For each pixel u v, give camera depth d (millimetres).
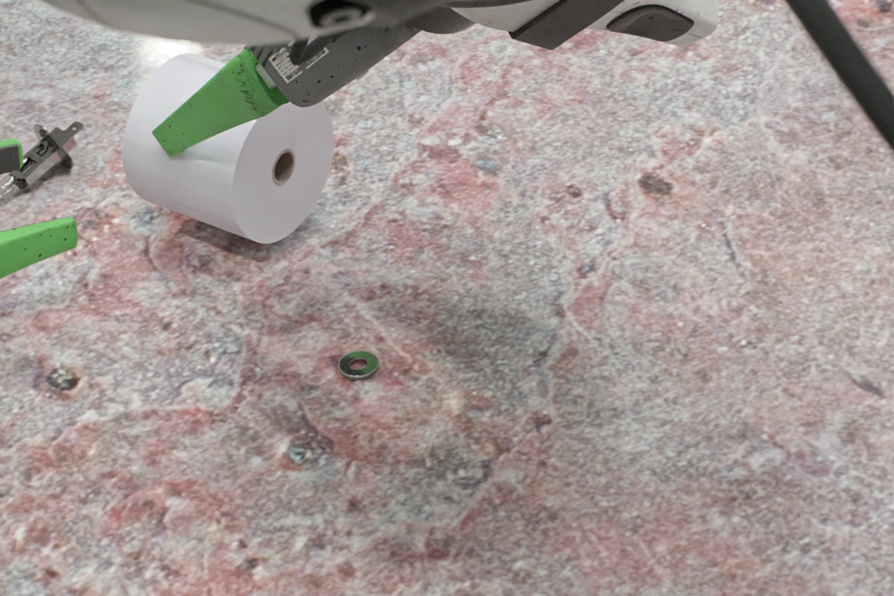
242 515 933
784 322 994
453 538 914
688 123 1104
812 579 884
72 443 972
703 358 981
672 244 1038
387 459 950
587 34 1166
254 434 968
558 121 1113
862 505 910
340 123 1126
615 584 890
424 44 1171
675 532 907
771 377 969
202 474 952
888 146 295
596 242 1043
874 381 962
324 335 1011
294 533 923
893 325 987
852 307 997
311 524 926
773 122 1099
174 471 955
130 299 1040
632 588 887
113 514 939
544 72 1144
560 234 1050
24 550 928
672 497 922
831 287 1008
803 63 1133
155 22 348
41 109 1155
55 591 910
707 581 887
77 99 1159
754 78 1127
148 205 1090
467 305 1018
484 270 1035
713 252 1032
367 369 989
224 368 1000
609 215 1057
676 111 1112
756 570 889
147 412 983
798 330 989
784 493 918
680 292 1013
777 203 1054
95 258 1063
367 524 924
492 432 957
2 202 1101
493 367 987
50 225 984
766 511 912
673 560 896
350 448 957
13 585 914
